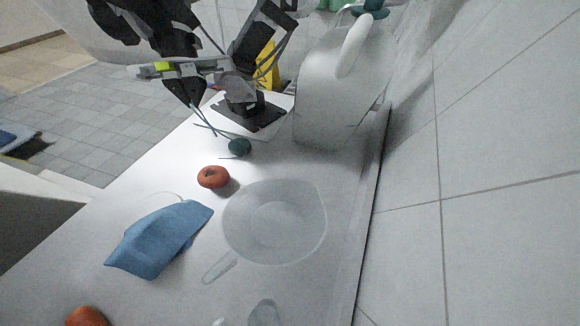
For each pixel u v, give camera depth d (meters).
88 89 1.934
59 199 0.483
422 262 0.156
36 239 0.472
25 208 0.428
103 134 1.533
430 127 0.238
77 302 0.256
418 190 0.204
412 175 0.230
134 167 0.395
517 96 0.138
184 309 0.252
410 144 0.271
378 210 0.278
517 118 0.130
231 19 1.495
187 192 0.359
